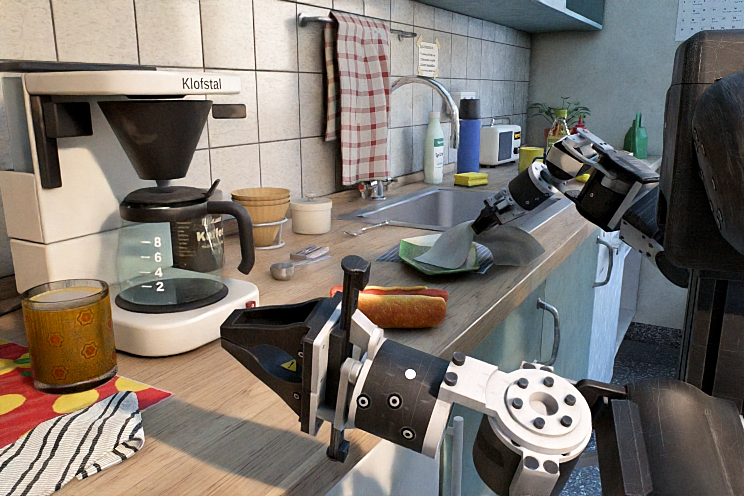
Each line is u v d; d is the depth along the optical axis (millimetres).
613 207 839
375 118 1590
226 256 1136
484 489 1031
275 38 1366
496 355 1000
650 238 779
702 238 431
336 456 431
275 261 1102
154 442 535
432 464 806
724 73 421
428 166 1984
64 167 739
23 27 886
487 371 348
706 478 318
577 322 1596
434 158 1974
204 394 620
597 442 373
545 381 343
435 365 359
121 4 1020
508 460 330
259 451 521
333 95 1531
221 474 490
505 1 1940
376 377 352
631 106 2863
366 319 354
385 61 1615
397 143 1925
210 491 469
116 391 624
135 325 686
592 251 1666
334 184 1641
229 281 838
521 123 3029
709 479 318
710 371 502
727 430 350
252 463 505
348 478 610
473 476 969
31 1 892
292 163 1472
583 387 373
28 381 646
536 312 1200
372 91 1577
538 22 2541
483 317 838
